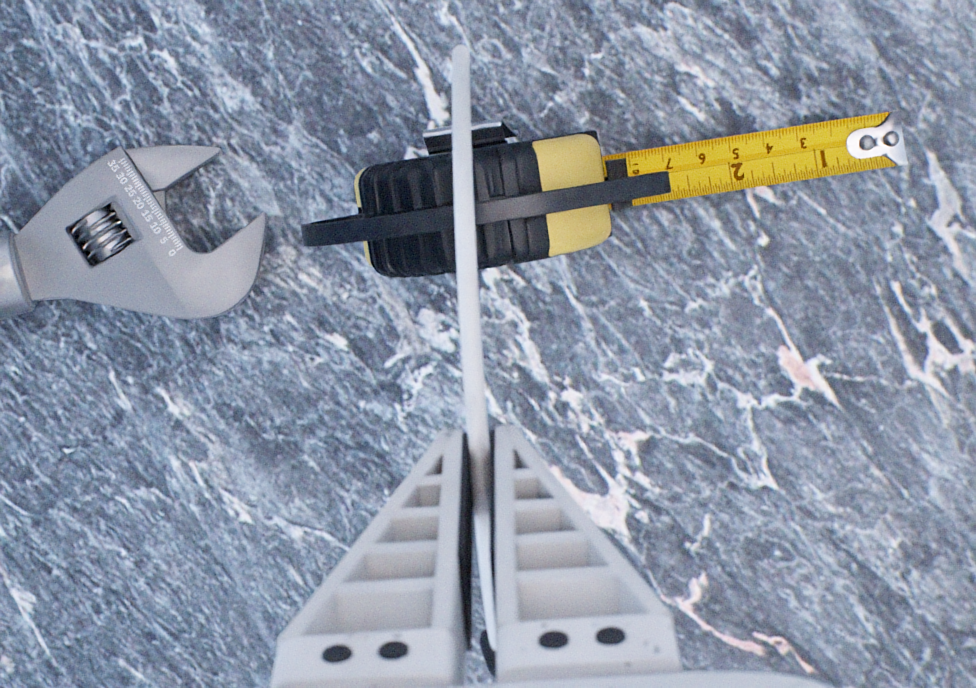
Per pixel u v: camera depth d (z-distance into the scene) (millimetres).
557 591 267
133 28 527
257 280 536
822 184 529
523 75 527
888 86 526
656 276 533
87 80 529
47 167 533
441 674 243
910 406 537
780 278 533
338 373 539
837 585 544
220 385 540
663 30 525
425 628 254
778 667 547
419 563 280
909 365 535
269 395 540
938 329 534
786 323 535
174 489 544
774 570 544
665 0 524
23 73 529
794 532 542
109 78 529
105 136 531
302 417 540
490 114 529
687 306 534
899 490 540
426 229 459
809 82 526
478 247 464
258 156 531
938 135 527
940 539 542
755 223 531
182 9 526
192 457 542
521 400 539
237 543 545
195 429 541
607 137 529
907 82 525
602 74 527
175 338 538
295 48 527
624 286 534
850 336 535
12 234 520
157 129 531
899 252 531
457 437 324
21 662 551
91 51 528
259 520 544
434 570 281
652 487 541
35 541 546
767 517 542
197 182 532
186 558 546
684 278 533
